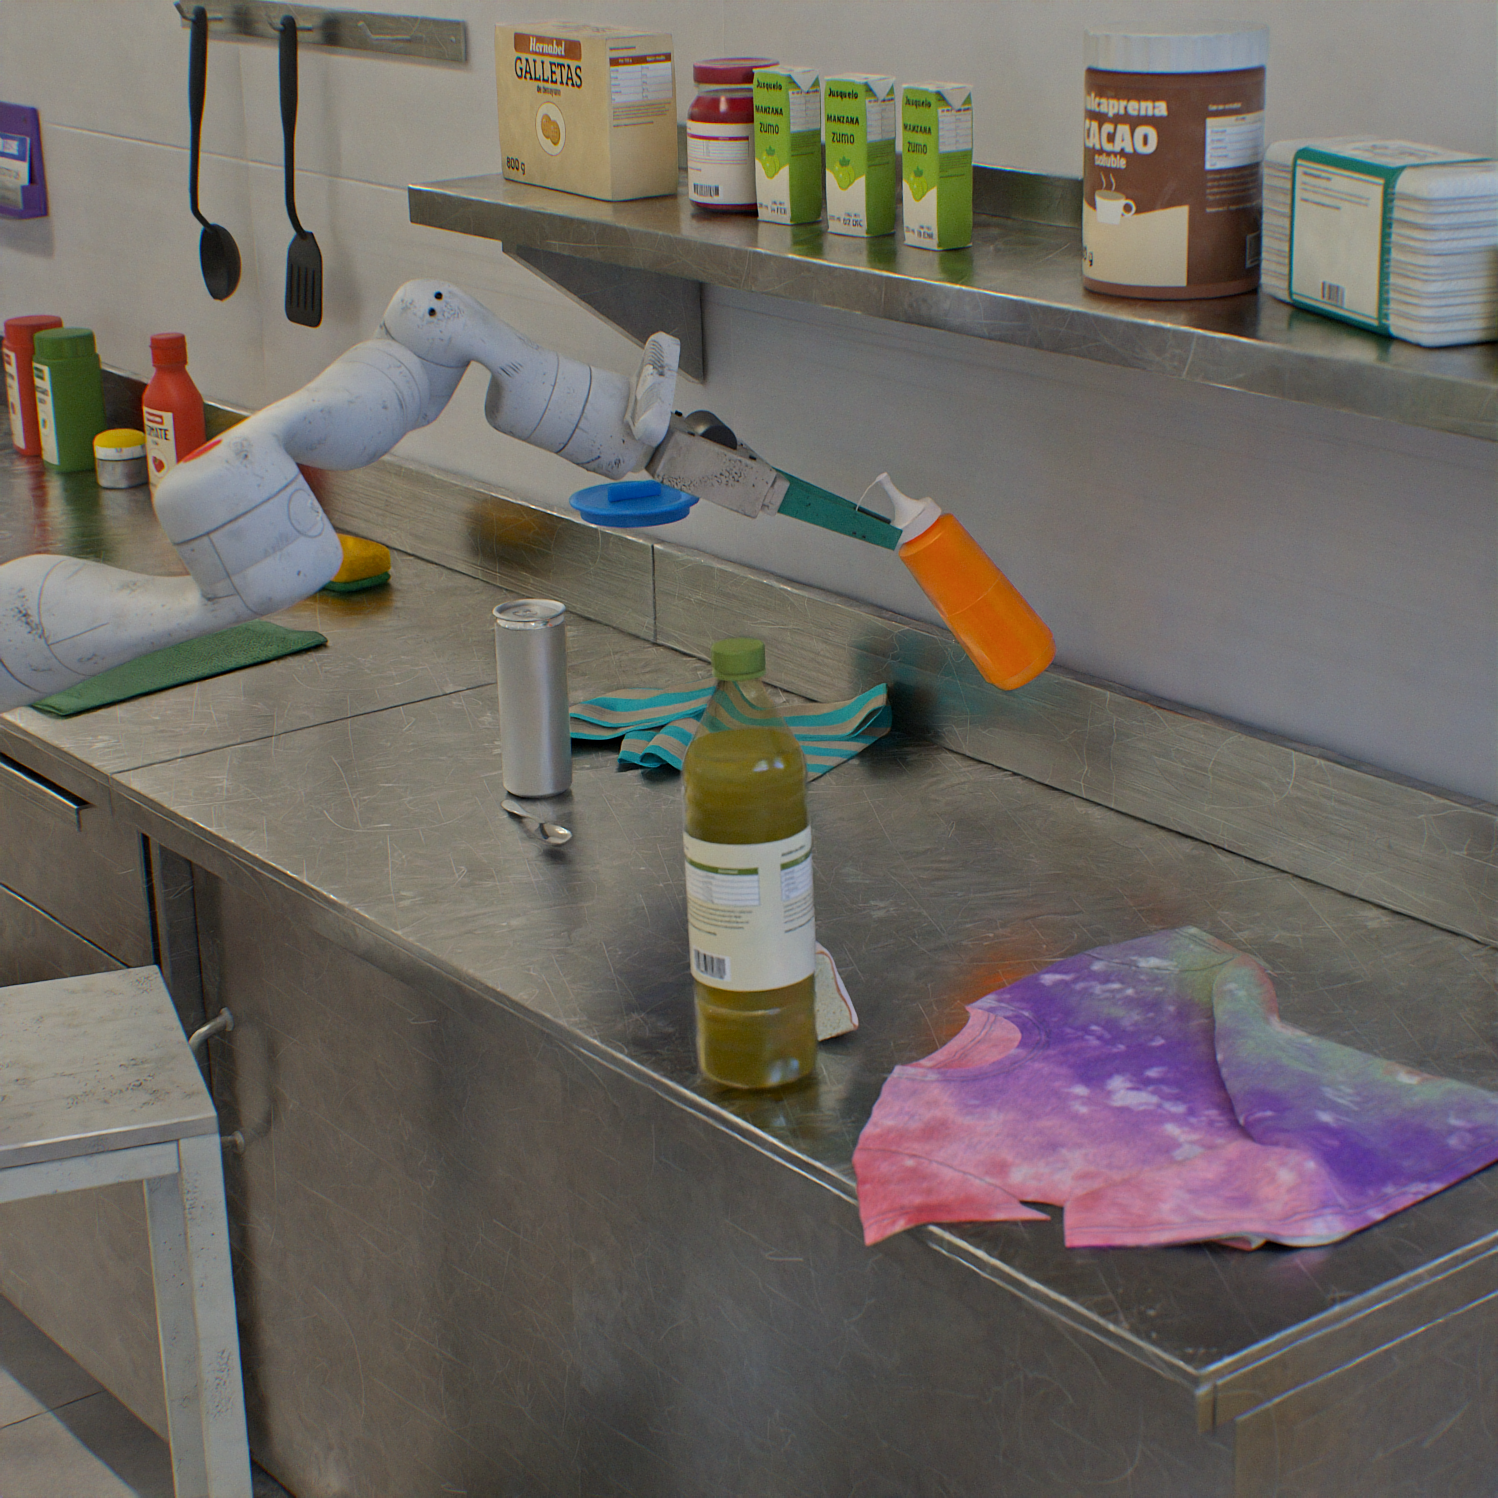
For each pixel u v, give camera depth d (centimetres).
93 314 378.0
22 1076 219.5
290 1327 264.4
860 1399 190.3
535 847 234.9
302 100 323.7
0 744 272.9
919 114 219.9
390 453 323.6
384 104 310.3
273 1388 270.4
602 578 292.1
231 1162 266.7
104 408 363.8
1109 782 239.2
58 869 276.5
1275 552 222.8
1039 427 240.6
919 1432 185.8
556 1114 217.8
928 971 209.3
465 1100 228.6
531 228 249.2
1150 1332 161.3
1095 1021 199.9
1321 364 182.6
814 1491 197.1
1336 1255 168.9
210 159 343.6
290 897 231.7
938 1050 196.4
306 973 245.9
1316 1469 165.9
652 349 215.2
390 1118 239.5
